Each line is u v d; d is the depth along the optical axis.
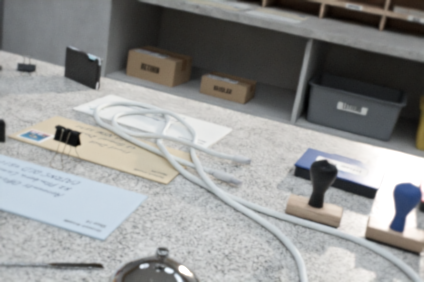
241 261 0.564
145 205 0.641
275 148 0.882
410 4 2.766
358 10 2.849
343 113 2.492
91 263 0.516
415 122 2.853
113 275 0.447
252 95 2.762
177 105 1.006
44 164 0.697
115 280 0.439
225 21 3.083
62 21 3.414
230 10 2.460
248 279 0.537
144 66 2.755
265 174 0.780
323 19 2.696
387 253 0.613
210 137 0.872
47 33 3.469
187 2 2.477
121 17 2.750
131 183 0.687
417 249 0.630
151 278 0.430
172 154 0.784
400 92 2.653
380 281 0.571
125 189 0.670
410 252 0.636
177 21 3.168
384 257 0.618
